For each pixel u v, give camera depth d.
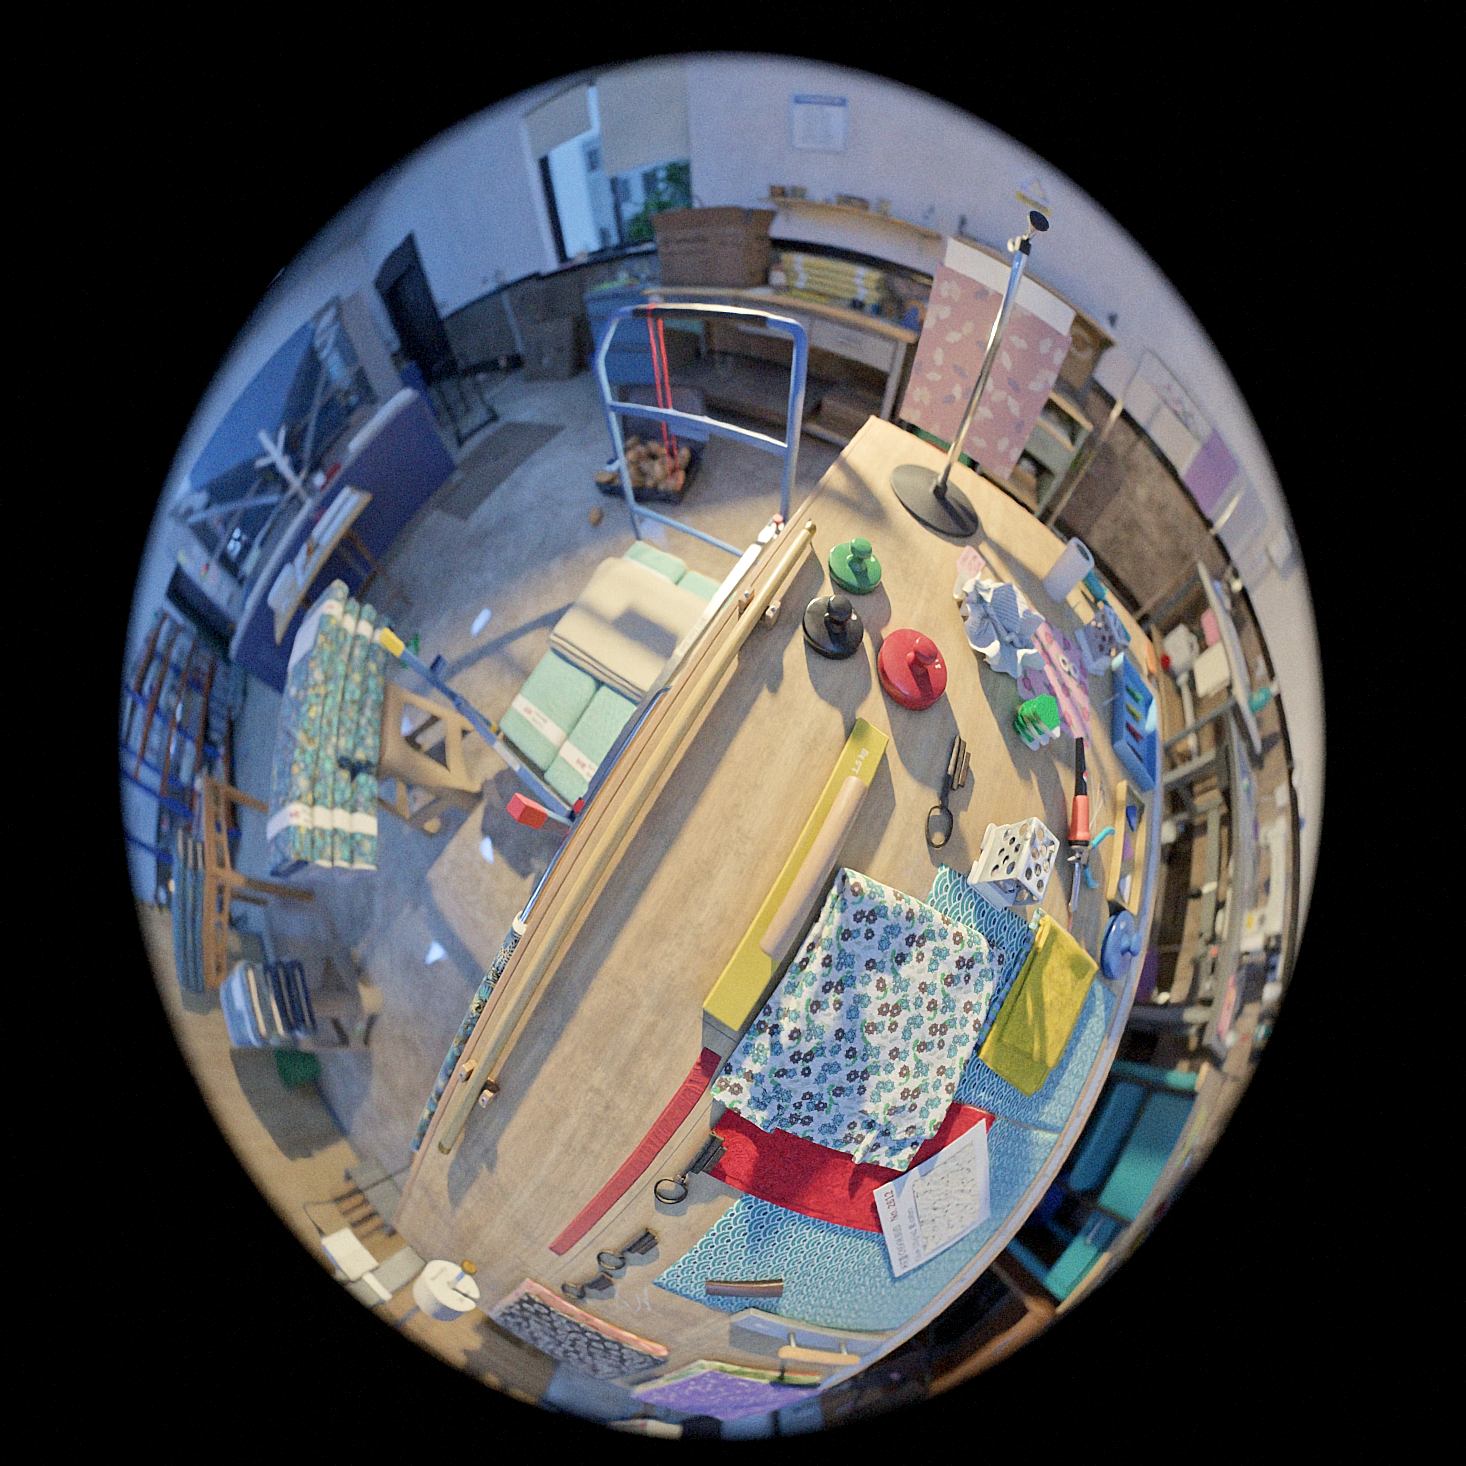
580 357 2.293
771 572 0.442
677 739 0.354
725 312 0.491
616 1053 0.285
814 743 0.373
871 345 1.060
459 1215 0.177
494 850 1.131
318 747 0.532
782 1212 0.217
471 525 1.694
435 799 1.031
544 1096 0.265
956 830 0.339
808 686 0.392
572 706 0.996
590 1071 0.278
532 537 1.593
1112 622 0.333
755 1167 0.239
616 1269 0.176
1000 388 0.320
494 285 1.651
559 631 1.064
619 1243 0.198
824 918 0.310
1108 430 0.679
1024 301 0.171
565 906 0.307
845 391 1.458
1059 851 0.320
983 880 0.297
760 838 0.346
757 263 1.004
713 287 1.135
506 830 1.152
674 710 0.388
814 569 0.443
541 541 1.576
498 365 2.712
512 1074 0.271
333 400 1.113
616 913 0.328
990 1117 0.226
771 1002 0.291
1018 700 0.382
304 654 0.533
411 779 0.886
